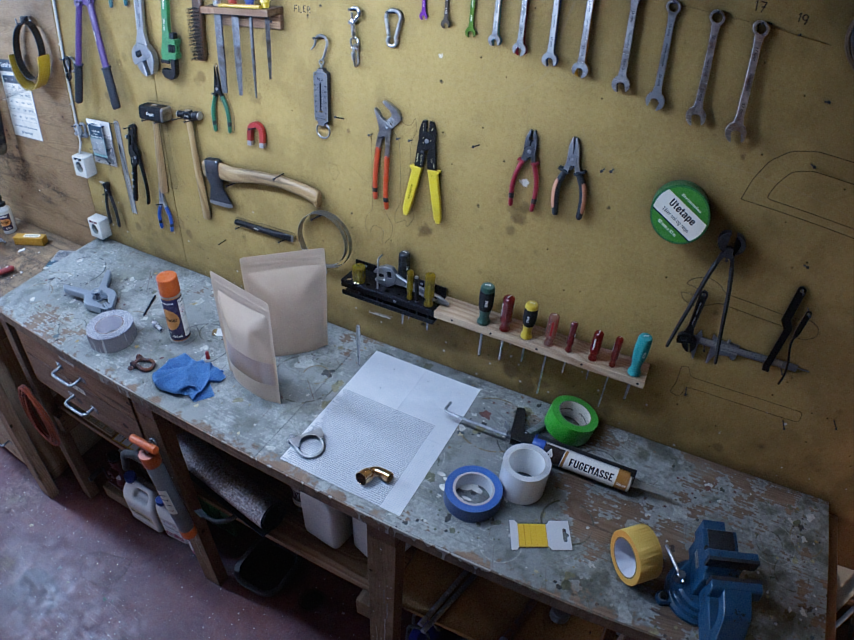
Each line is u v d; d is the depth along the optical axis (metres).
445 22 1.058
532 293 1.304
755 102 0.879
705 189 1.001
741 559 0.910
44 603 1.852
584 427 1.310
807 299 1.001
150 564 2.040
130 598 1.919
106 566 2.011
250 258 1.378
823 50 0.777
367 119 1.265
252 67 1.289
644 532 1.029
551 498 1.221
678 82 0.927
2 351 1.923
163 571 2.022
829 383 1.056
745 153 0.932
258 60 1.312
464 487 1.240
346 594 2.005
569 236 1.187
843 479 1.141
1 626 1.749
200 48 1.340
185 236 1.789
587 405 1.373
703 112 0.918
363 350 1.583
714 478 1.257
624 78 0.948
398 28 1.104
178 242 1.823
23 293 1.736
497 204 1.228
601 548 1.121
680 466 1.288
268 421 1.370
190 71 1.425
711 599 0.921
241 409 1.396
